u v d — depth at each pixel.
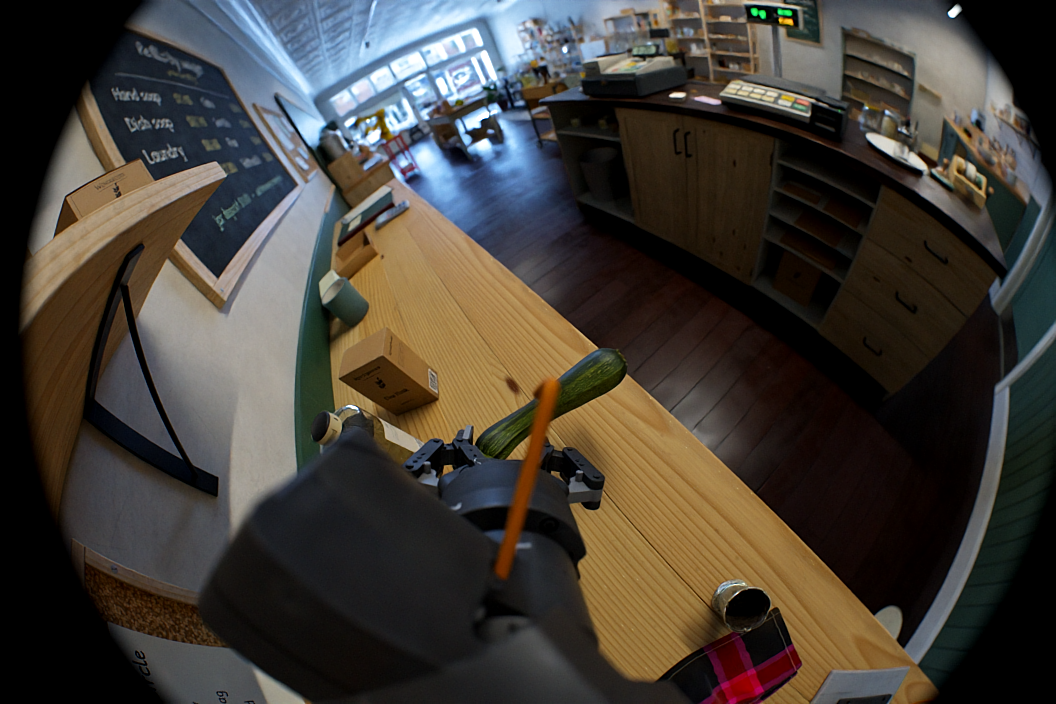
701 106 0.857
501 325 0.470
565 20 4.821
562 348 0.410
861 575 0.478
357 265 0.783
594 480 0.185
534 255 2.073
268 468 0.258
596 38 4.696
